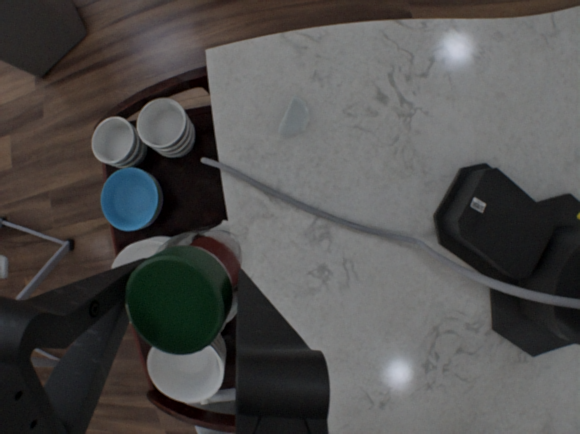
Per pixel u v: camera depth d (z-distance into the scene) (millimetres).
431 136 355
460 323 362
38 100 1382
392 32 351
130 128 571
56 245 1405
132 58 1323
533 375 355
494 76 342
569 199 331
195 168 704
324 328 376
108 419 1439
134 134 579
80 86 1354
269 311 103
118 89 1335
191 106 1309
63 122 1371
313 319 377
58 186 1388
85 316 90
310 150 368
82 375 93
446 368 366
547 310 284
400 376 371
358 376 376
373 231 360
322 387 65
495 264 312
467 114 349
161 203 643
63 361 95
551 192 342
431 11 1197
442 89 350
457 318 362
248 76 369
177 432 1401
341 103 362
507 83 341
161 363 584
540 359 353
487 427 364
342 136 364
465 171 344
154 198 647
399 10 1211
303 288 376
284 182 372
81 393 88
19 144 1405
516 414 359
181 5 1291
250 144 373
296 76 364
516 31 334
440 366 366
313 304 376
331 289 373
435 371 367
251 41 367
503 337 348
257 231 377
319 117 365
